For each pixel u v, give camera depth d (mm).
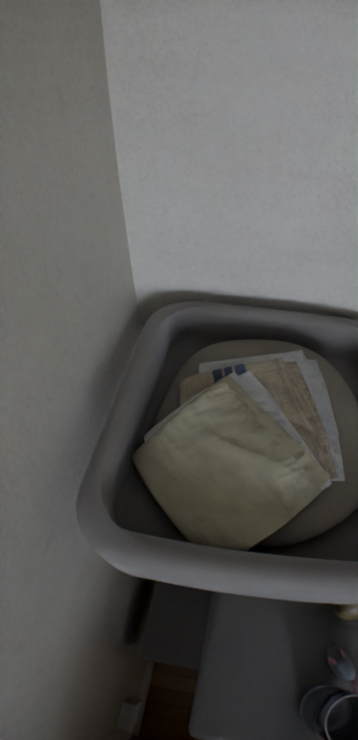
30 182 254
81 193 339
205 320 507
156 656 608
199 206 437
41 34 213
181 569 272
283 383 405
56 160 282
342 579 257
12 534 279
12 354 269
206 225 455
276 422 365
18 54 198
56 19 223
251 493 327
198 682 402
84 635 452
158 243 486
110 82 338
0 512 262
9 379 268
